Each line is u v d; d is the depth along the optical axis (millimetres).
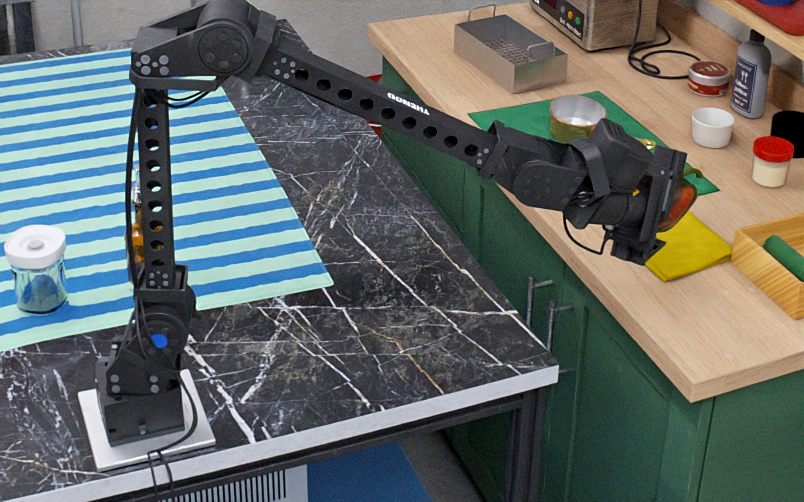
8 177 2101
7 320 1732
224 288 1829
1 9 3358
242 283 1843
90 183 2094
